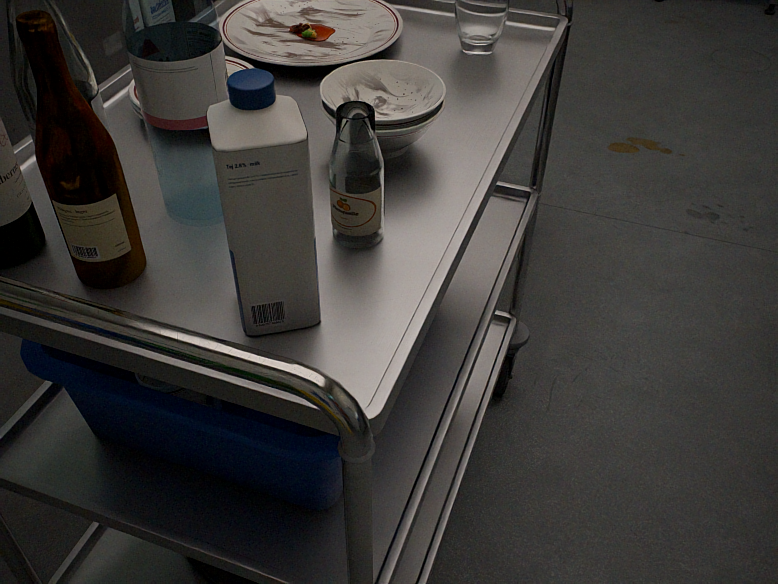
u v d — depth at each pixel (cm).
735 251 213.1
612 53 306.6
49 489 92.9
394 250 79.1
